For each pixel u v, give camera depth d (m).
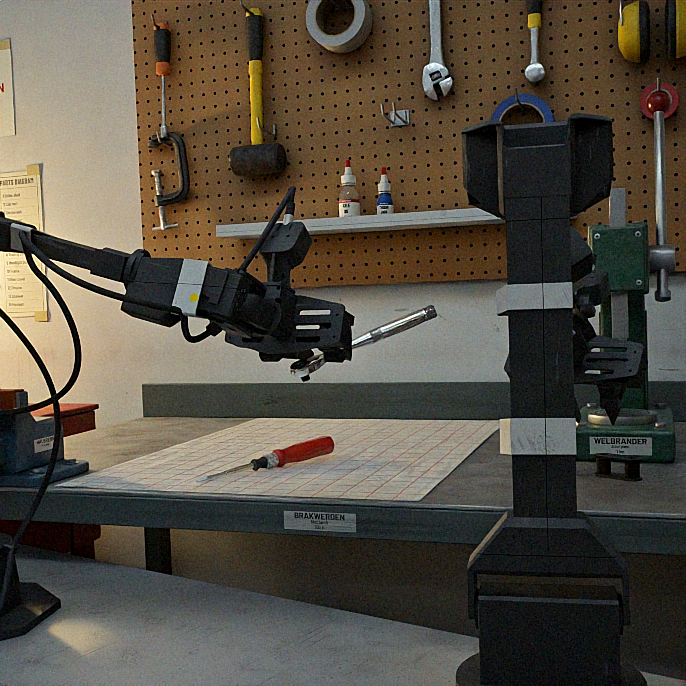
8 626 0.947
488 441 1.443
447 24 1.664
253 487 1.146
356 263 1.748
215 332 0.939
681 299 1.583
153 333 1.925
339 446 1.437
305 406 1.801
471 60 1.654
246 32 1.760
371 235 1.735
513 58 1.630
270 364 1.842
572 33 1.595
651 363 1.605
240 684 0.804
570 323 0.577
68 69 1.954
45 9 1.964
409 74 1.693
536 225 0.579
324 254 1.768
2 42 2.002
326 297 1.795
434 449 1.371
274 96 1.782
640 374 0.953
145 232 1.892
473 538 1.012
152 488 1.164
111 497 1.162
